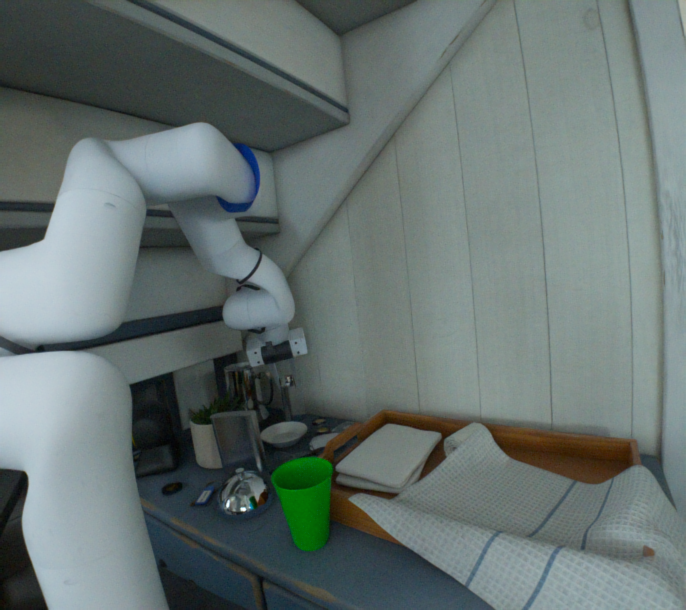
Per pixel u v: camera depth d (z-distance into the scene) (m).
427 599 0.374
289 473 0.511
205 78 0.527
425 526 0.428
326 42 0.717
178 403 1.346
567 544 0.400
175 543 0.579
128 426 0.293
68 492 0.239
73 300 0.278
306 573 0.429
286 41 0.608
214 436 0.703
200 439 0.707
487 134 0.676
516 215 0.668
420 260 0.779
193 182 0.405
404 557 0.441
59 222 0.297
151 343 0.811
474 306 0.731
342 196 0.836
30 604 1.121
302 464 0.520
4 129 0.434
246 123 0.714
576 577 0.326
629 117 0.552
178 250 0.924
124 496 0.277
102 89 0.503
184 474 0.700
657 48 0.502
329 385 0.949
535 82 0.619
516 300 0.687
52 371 0.246
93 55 0.420
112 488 0.266
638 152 0.553
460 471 0.587
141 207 0.356
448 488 0.560
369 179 0.818
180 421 1.356
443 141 0.722
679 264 0.530
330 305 0.916
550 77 0.605
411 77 0.698
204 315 0.972
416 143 0.752
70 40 0.381
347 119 0.772
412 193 0.770
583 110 0.586
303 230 0.882
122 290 0.318
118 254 0.316
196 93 0.568
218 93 0.579
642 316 0.579
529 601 0.340
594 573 0.321
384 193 0.804
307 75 0.658
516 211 0.667
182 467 0.730
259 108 0.655
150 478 0.690
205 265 0.599
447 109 0.709
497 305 0.706
